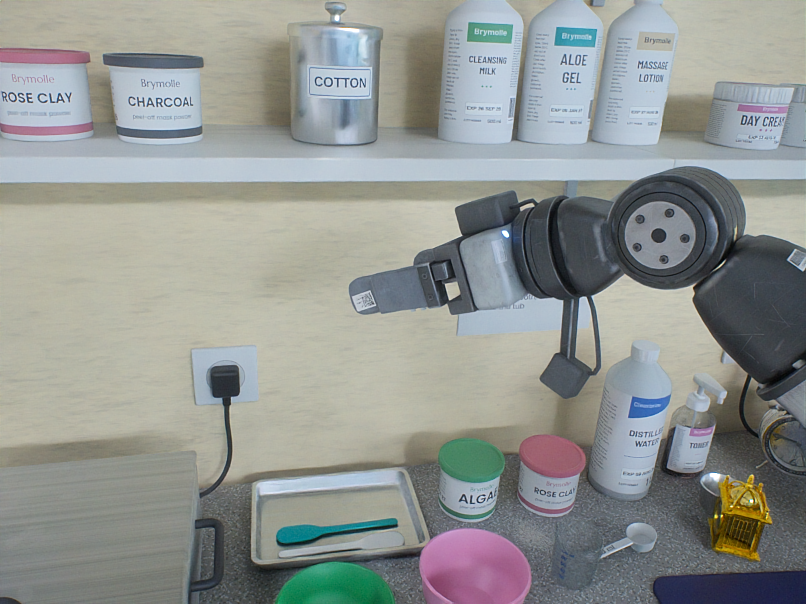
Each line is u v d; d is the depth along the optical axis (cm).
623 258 38.9
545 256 41.6
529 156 66.0
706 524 90.9
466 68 69.1
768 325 34.8
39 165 54.9
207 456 93.5
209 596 75.6
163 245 81.0
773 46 89.9
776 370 35.3
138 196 78.2
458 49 68.8
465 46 68.4
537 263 42.0
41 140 61.0
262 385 91.3
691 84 89.2
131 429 89.2
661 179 37.1
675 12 84.9
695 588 79.7
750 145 77.2
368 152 63.9
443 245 44.5
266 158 59.0
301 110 66.1
